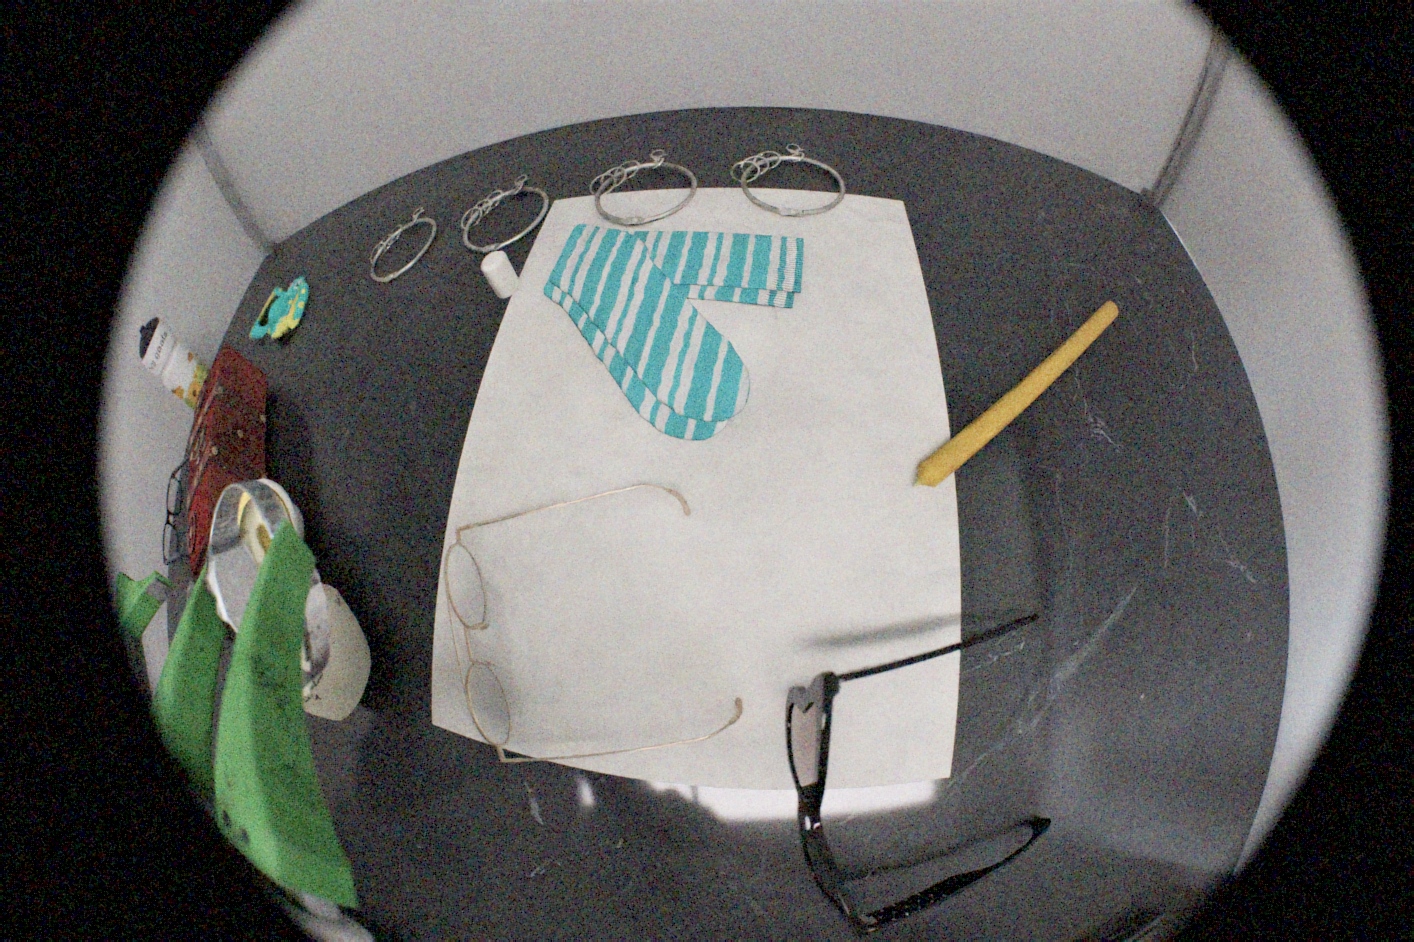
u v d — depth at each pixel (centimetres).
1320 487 17.9
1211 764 17.2
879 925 13.4
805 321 32.2
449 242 37.4
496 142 44.6
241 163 25.0
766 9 31.4
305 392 32.1
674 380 30.1
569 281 33.0
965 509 27.3
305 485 28.5
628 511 27.6
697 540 27.0
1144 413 29.6
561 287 32.9
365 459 29.2
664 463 28.7
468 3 23.6
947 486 27.8
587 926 17.3
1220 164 24.5
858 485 28.0
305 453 29.6
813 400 30.0
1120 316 33.3
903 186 38.2
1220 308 35.0
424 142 41.0
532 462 28.8
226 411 23.1
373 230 40.5
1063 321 32.7
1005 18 26.3
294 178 35.4
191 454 19.4
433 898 16.3
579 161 40.8
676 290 32.8
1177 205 37.9
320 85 23.4
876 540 26.8
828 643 24.8
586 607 25.6
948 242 35.4
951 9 27.5
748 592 25.9
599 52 35.4
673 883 19.2
